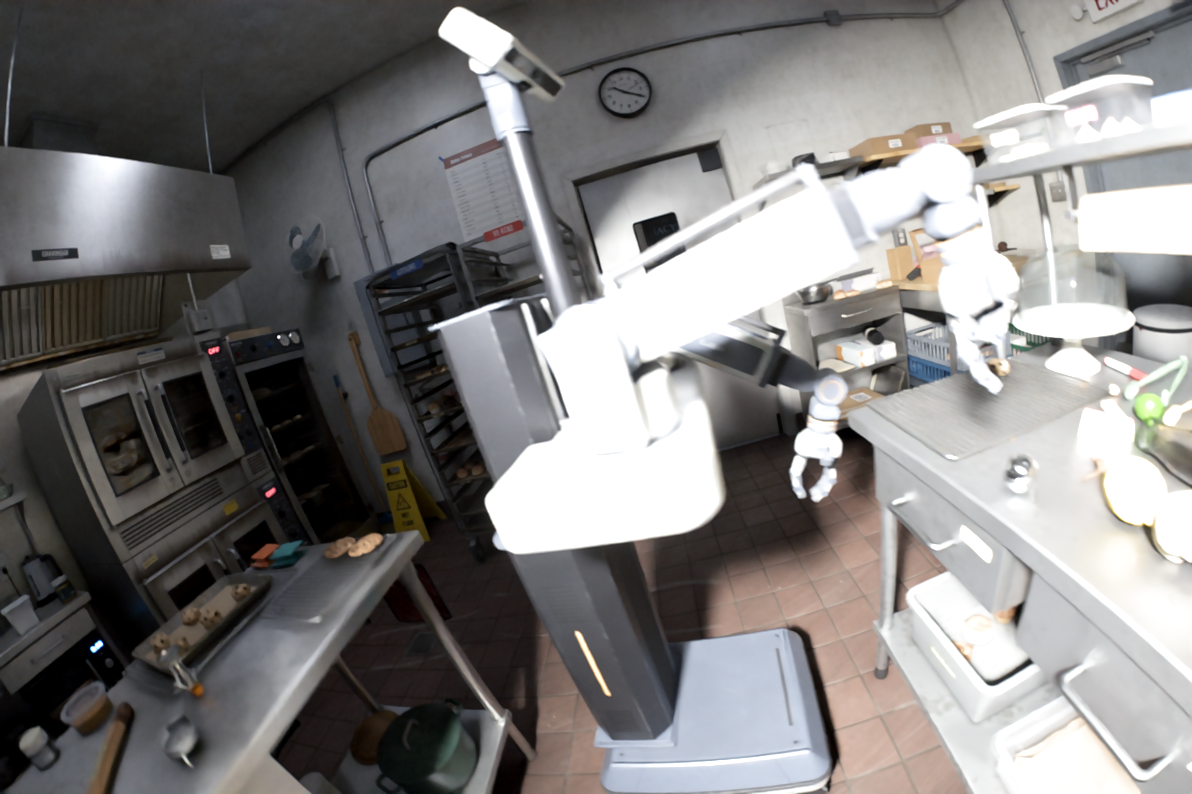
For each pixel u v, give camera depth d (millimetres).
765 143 2290
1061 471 401
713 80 2211
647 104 2248
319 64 1947
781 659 932
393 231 2548
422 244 2561
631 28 2151
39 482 963
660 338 459
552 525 459
